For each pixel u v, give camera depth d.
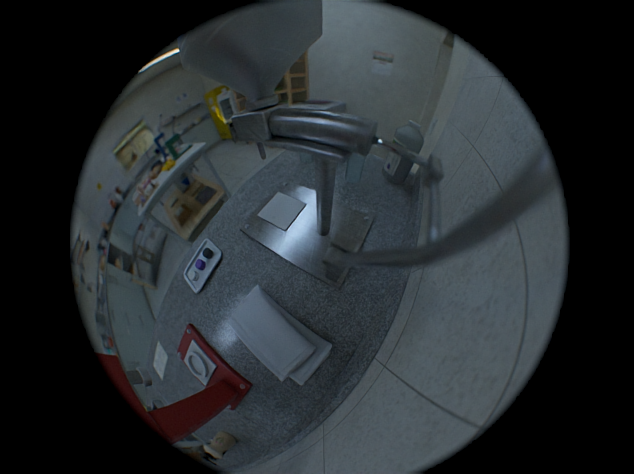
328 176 0.203
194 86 1.019
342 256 0.145
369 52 0.503
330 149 0.149
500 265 0.060
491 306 0.055
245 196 0.472
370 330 0.271
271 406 0.195
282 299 0.327
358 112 1.382
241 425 0.136
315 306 0.321
